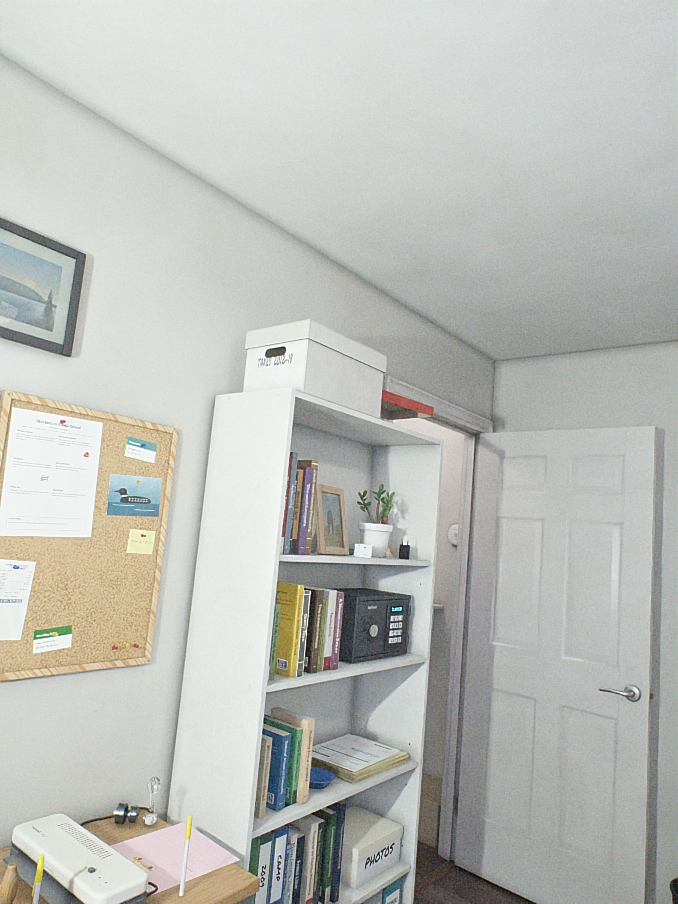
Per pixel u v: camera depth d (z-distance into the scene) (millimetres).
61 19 1258
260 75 1365
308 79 1364
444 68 1297
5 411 1350
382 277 2364
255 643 1555
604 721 2556
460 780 2914
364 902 1867
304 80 1368
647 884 2509
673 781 2509
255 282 1955
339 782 1845
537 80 1308
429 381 2770
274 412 1642
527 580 2856
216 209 1837
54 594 1433
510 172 1635
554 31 1181
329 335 1738
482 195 1753
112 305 1571
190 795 1614
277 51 1292
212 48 1299
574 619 2693
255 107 1470
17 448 1373
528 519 2902
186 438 1742
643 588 2533
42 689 1421
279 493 1584
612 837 2472
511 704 2814
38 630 1403
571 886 2535
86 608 1493
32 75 1423
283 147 1615
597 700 2580
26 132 1411
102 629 1524
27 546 1387
